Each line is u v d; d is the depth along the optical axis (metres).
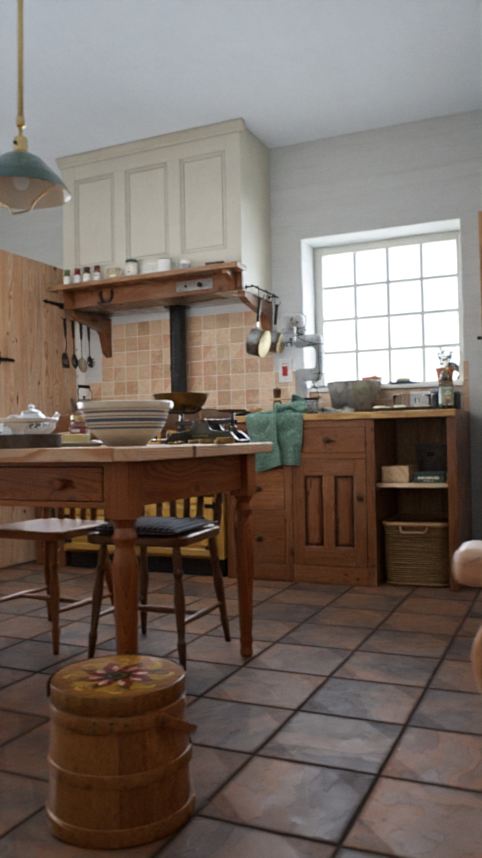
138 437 2.016
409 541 3.690
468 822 1.417
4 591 3.764
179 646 2.411
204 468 2.285
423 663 2.436
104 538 2.513
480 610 3.150
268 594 3.579
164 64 3.483
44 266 4.851
